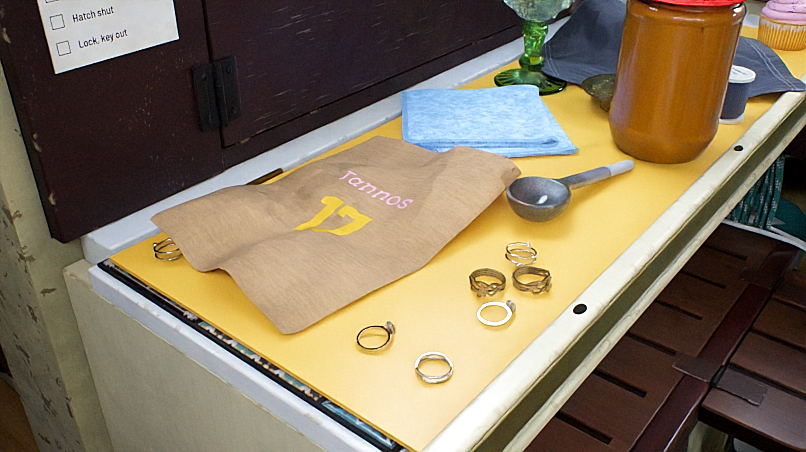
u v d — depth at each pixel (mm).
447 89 712
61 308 533
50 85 456
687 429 779
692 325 896
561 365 396
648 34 553
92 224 512
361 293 444
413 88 751
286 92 613
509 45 869
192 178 567
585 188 567
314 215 526
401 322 429
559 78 748
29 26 434
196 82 536
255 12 560
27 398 644
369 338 416
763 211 1120
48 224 503
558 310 439
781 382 812
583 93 733
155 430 532
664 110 571
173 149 544
